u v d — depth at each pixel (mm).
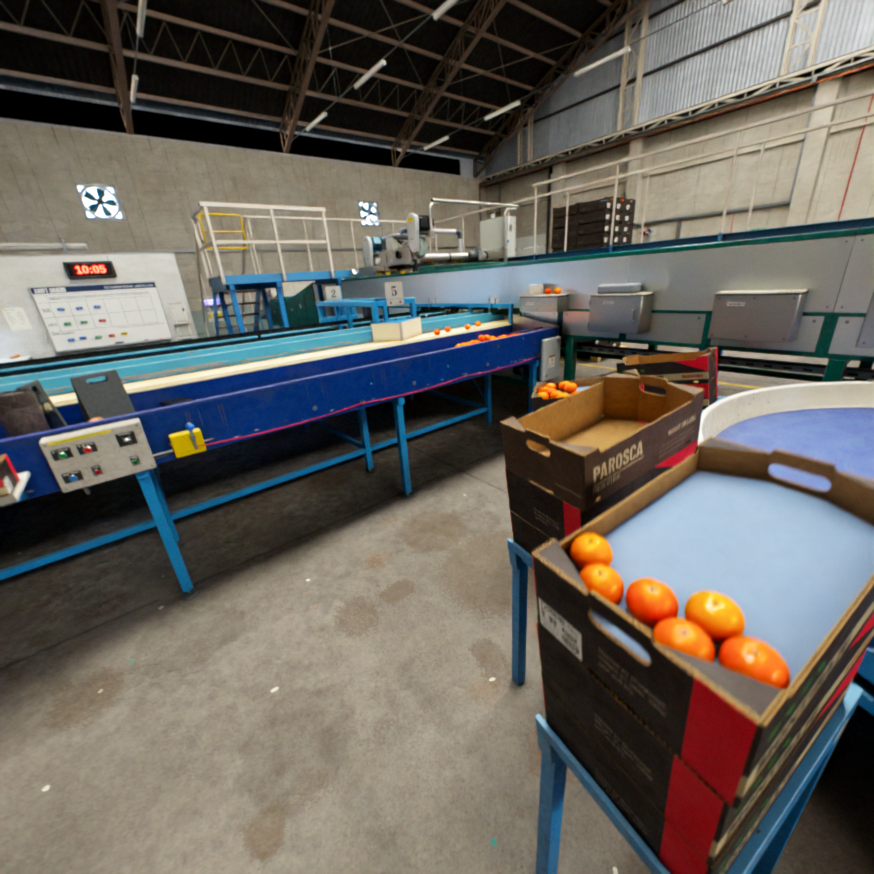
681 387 1131
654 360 2647
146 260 6069
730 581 557
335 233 16697
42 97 10886
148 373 2419
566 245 6706
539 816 945
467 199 20434
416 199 18634
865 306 2124
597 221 6483
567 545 633
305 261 16229
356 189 16779
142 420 1792
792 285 2326
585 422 1333
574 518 997
